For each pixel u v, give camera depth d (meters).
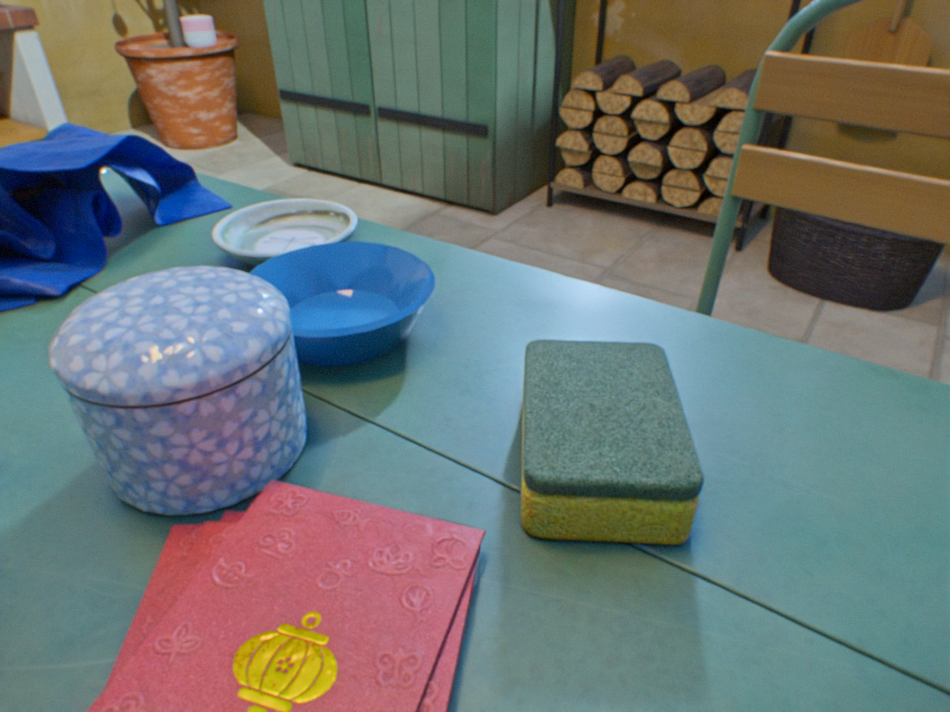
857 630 0.220
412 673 0.196
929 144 2.082
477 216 2.471
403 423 0.310
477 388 0.332
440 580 0.224
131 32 3.365
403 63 2.351
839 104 0.564
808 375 0.340
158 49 2.847
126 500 0.264
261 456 0.264
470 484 0.277
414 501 0.269
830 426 0.306
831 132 2.216
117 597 0.232
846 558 0.244
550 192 2.506
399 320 0.335
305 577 0.225
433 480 0.279
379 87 2.461
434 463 0.288
